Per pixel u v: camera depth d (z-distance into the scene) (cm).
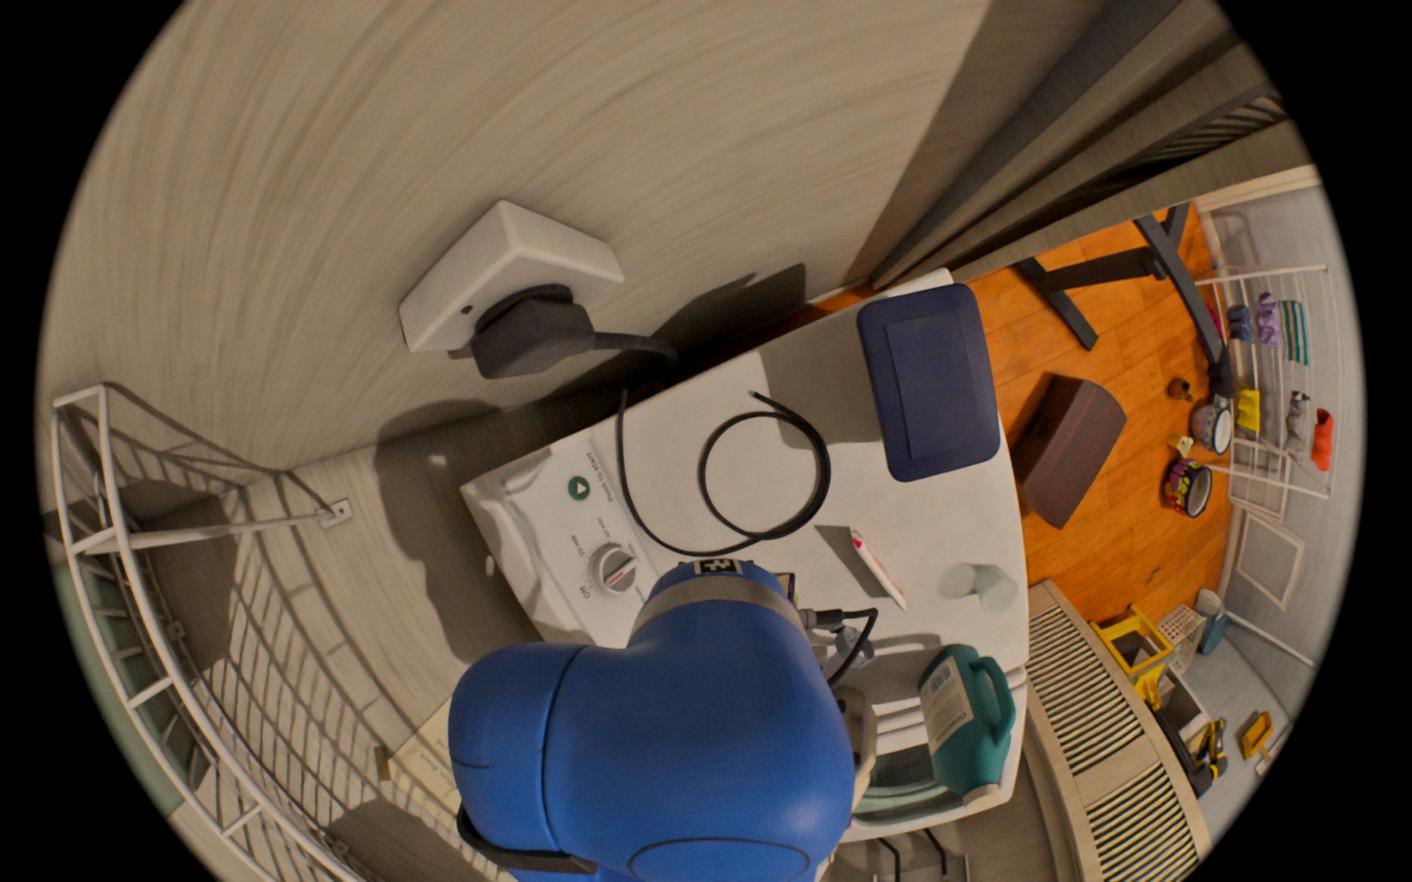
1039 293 103.9
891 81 16.1
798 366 46.7
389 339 21.8
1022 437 113.6
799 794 5.5
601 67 10.5
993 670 35.9
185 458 10.9
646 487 55.3
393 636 34.0
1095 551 110.2
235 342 9.9
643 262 33.8
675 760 6.2
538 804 5.7
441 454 53.2
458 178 12.7
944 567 46.0
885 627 49.9
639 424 53.7
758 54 12.3
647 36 9.7
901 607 44.5
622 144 16.1
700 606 12.6
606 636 46.6
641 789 5.8
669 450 53.3
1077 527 112.3
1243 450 59.1
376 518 39.0
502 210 15.6
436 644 39.0
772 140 20.7
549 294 21.3
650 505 55.7
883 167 30.3
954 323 31.7
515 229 15.9
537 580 42.4
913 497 45.7
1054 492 97.8
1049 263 100.0
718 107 15.7
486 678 8.2
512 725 7.0
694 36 10.3
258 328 10.8
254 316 10.0
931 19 10.1
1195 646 67.1
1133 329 90.7
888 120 21.1
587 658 9.6
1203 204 51.0
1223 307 61.9
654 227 27.6
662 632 11.6
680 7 8.6
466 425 60.1
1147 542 98.9
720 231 34.0
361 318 17.3
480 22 6.1
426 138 9.5
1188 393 81.9
